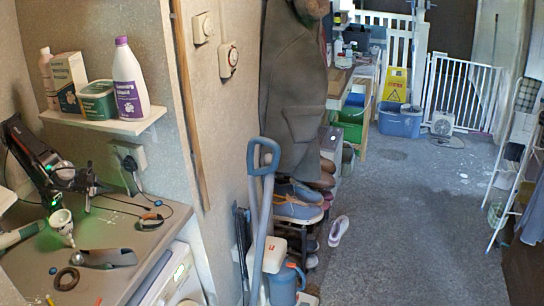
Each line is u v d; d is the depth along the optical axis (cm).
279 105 154.5
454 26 433.1
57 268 94.5
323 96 152.8
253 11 140.7
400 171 284.6
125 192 127.3
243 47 138.1
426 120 342.5
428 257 206.8
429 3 429.6
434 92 419.0
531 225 135.7
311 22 141.0
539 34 238.3
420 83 321.8
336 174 248.2
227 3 119.0
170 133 107.4
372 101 326.6
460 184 265.5
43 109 126.2
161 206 120.6
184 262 130.1
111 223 113.0
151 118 96.5
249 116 155.5
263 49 149.0
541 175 129.3
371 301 184.0
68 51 104.8
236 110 142.0
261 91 157.4
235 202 142.0
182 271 129.4
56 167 89.1
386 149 312.9
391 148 314.0
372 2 458.7
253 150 124.1
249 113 155.0
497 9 321.2
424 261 204.5
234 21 126.8
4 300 49.5
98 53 100.8
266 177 129.1
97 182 103.0
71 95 99.4
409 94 416.6
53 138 133.4
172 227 111.8
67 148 132.7
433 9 432.3
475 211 237.6
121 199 123.9
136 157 113.6
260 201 186.6
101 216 115.9
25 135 94.8
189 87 101.5
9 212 115.9
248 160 126.2
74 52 96.6
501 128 302.0
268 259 143.9
